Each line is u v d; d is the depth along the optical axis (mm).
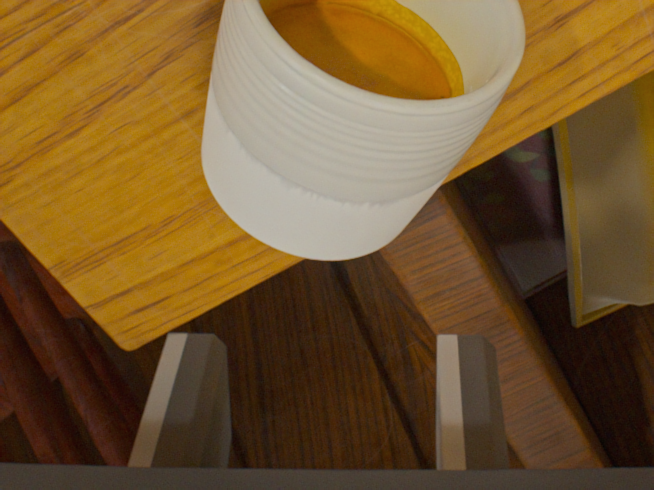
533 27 450
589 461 763
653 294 871
